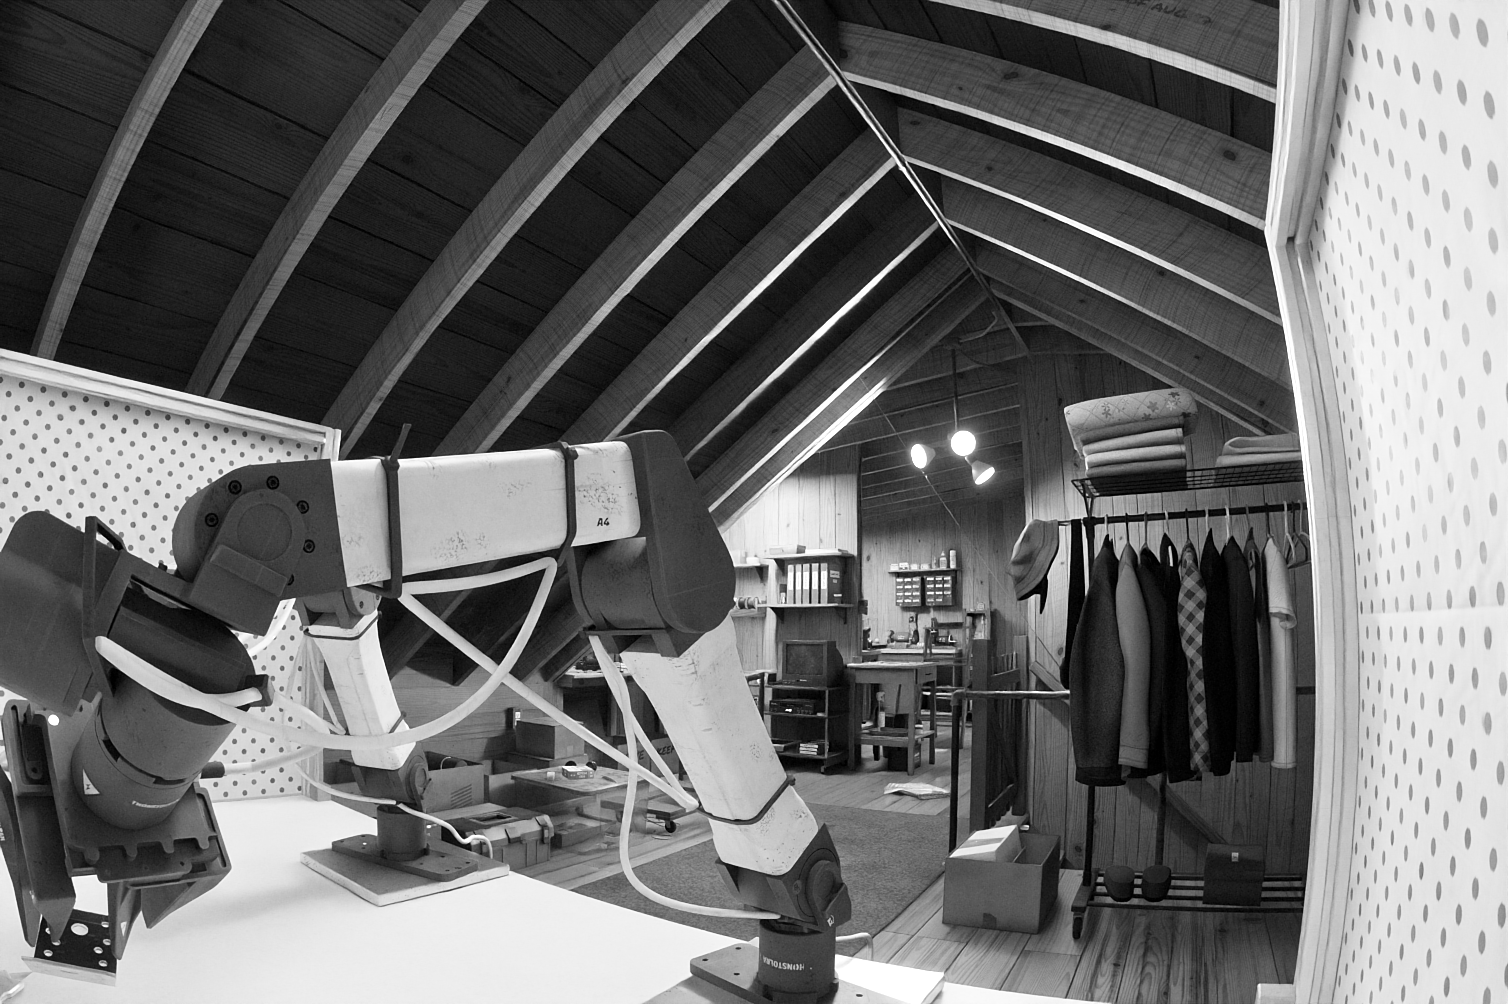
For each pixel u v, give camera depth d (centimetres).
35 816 25.0
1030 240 255.4
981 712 319.2
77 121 115.2
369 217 179.1
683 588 44.8
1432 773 27.9
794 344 300.7
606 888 274.8
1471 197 19.6
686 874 297.0
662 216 220.8
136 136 115.0
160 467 99.3
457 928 68.8
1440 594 28.1
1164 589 225.8
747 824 50.6
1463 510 24.9
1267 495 347.8
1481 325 21.0
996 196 264.1
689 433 321.2
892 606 911.6
